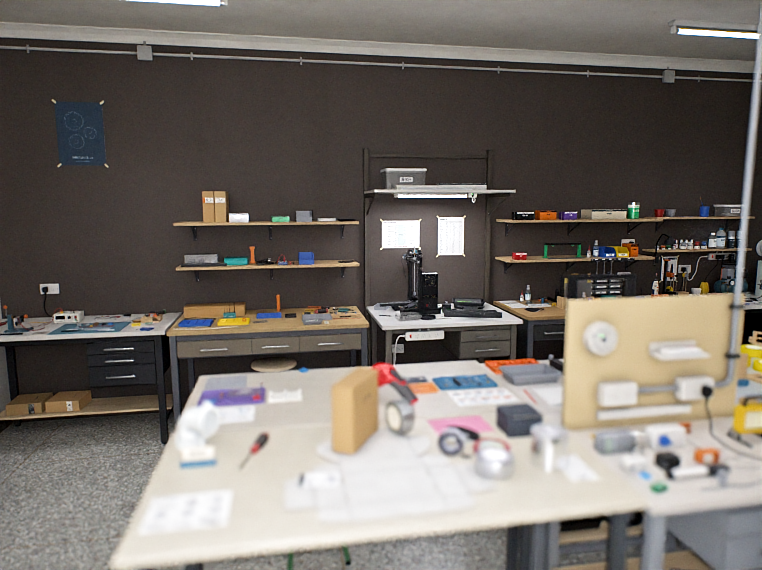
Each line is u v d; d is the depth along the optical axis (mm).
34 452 3444
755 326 4716
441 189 3775
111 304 3925
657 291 4287
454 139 4215
